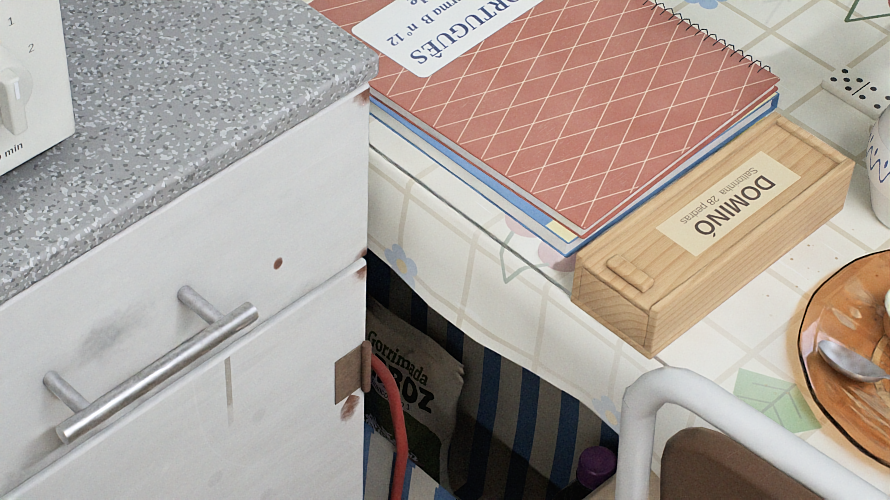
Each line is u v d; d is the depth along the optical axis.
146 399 1.190
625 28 1.341
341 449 1.404
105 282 1.097
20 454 1.128
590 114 1.280
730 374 1.161
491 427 1.965
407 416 1.935
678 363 1.165
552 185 1.233
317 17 1.184
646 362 1.167
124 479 1.221
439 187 1.259
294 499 1.394
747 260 1.190
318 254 1.240
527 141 1.260
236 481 1.322
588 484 1.749
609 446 1.828
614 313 1.168
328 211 1.222
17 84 0.977
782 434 0.972
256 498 1.354
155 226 1.102
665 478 1.096
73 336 1.103
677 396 0.998
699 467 1.062
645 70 1.312
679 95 1.296
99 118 1.115
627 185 1.236
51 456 1.151
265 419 1.305
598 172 1.243
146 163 1.092
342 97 1.169
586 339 1.201
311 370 1.313
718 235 1.185
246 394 1.270
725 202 1.205
